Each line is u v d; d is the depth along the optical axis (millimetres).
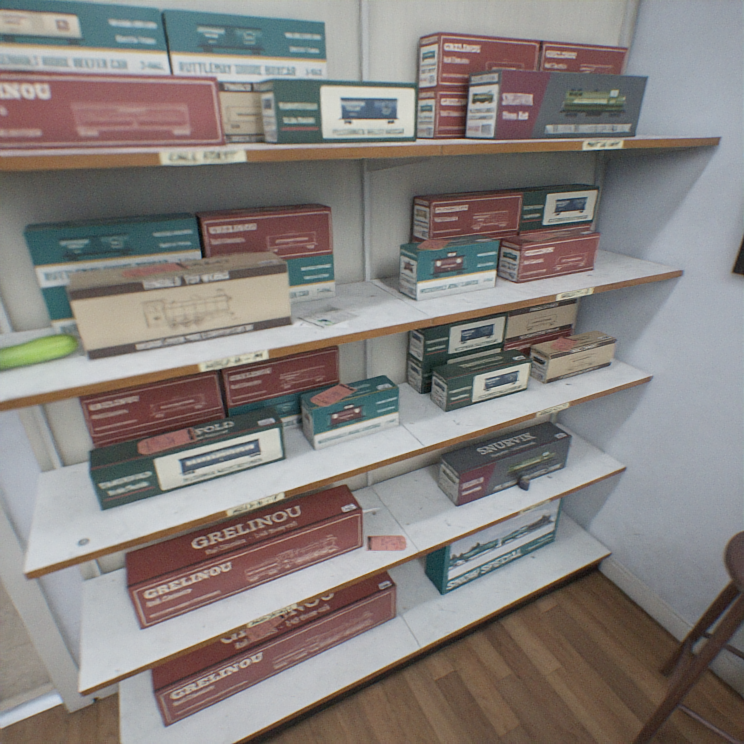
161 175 1062
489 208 1355
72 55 839
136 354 945
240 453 1169
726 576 1557
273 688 1492
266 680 1513
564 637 1765
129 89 793
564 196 1463
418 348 1479
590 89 1179
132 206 1061
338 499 1439
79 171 994
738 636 1562
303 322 1090
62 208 1006
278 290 1031
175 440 1118
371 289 1309
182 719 1413
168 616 1251
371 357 1512
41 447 1180
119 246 989
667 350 1576
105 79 775
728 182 1320
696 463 1568
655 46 1415
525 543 1907
